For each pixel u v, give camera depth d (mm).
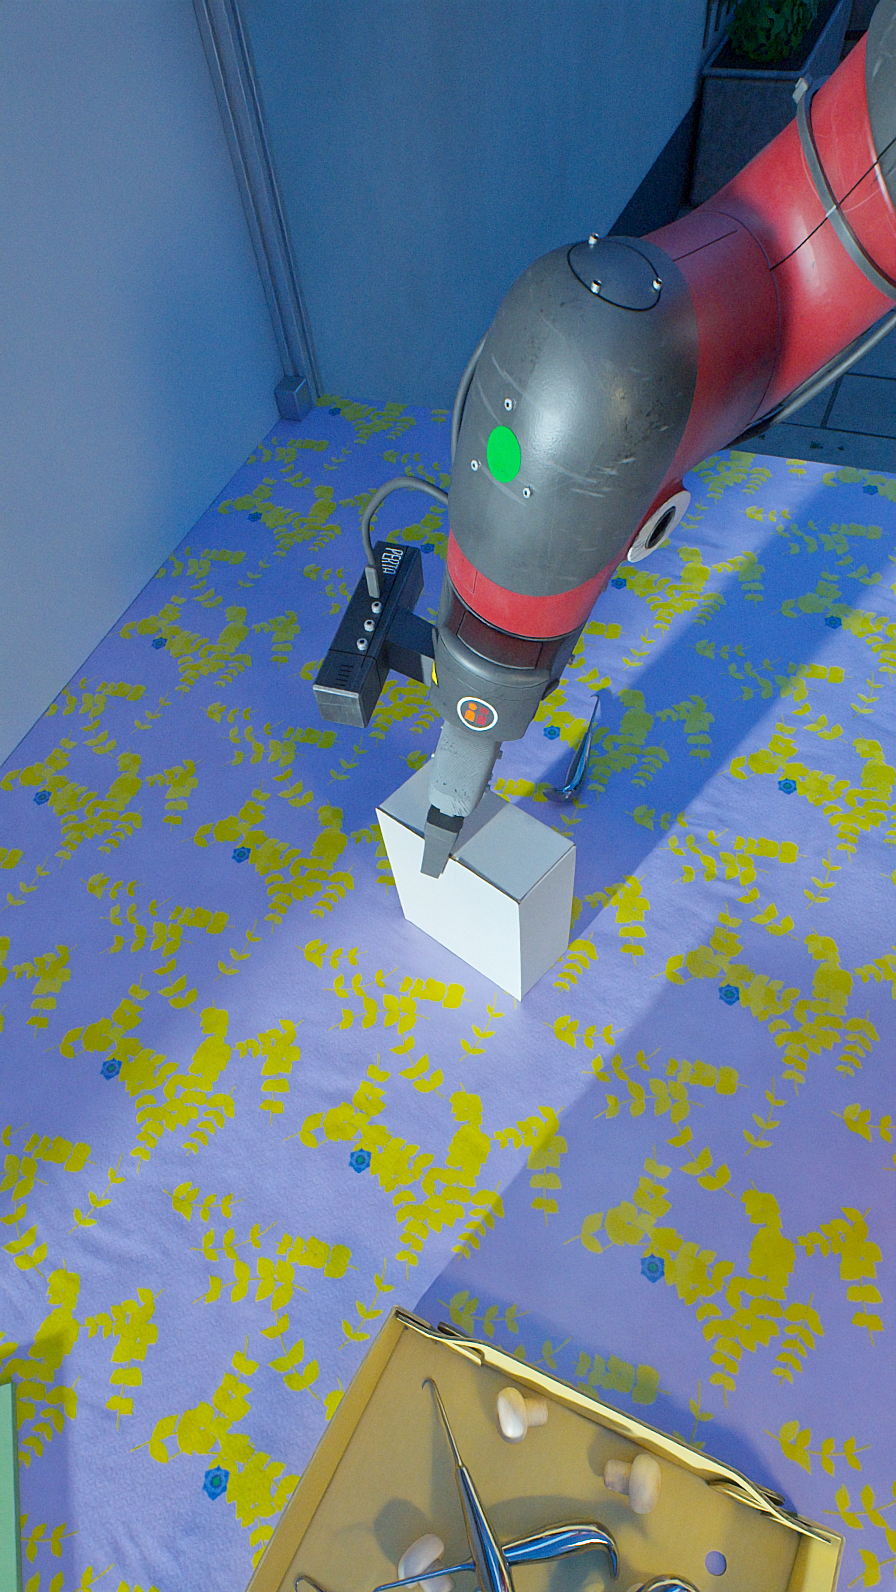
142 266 838
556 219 2122
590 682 854
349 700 421
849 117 280
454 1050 678
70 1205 642
